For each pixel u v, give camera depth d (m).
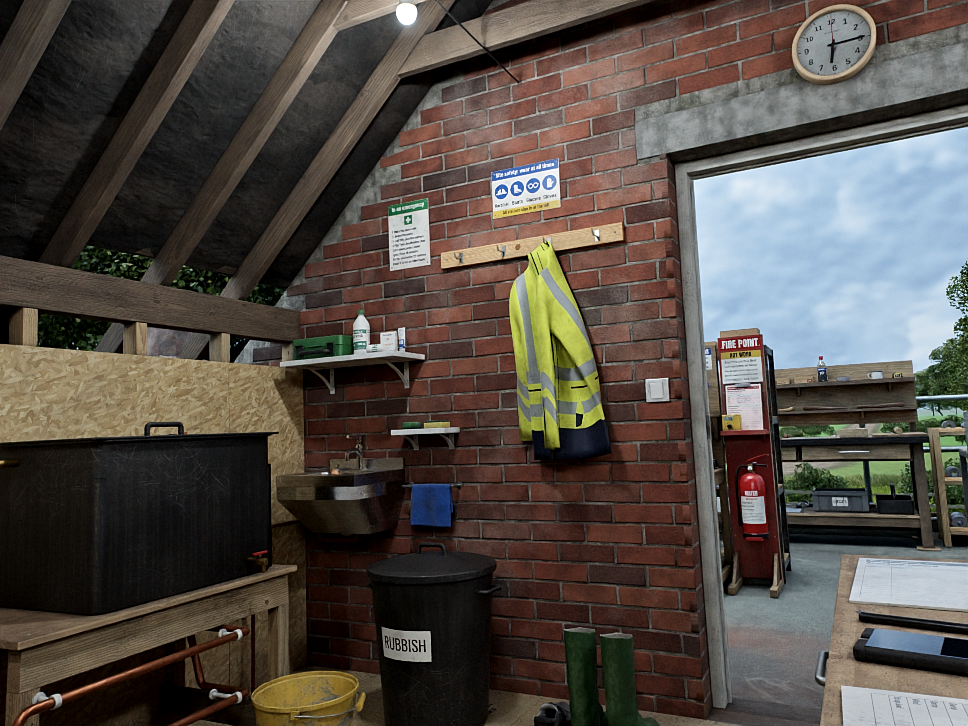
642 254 2.763
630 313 2.768
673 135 2.737
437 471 3.103
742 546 4.616
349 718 2.205
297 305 3.517
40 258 2.565
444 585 2.479
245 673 3.020
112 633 1.880
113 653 1.879
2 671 2.206
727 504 4.714
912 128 2.509
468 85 3.157
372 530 3.011
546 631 2.837
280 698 2.338
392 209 3.292
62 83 2.197
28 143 2.254
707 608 2.695
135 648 1.934
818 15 2.502
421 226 3.216
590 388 2.715
